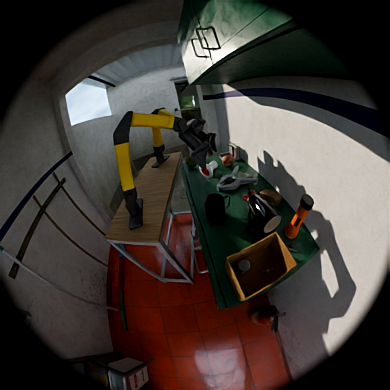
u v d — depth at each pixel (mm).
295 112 242
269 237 306
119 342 417
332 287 117
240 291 222
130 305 873
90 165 1296
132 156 2953
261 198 424
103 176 1637
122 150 401
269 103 348
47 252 354
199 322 724
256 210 409
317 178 261
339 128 90
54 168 590
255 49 74
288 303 392
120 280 1071
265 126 460
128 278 1145
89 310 467
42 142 343
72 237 756
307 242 306
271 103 336
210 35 96
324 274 192
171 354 404
